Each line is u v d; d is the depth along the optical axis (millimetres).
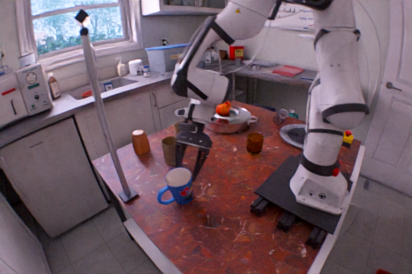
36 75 906
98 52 1556
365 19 1191
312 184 559
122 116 1334
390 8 893
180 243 539
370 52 1293
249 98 2480
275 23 1814
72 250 1135
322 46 399
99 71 1608
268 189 653
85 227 1327
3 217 667
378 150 1444
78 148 1166
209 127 1132
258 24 436
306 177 566
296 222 571
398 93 1146
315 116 532
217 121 1109
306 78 1399
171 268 879
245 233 558
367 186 1496
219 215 626
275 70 1581
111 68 1681
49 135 998
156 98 1491
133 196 697
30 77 882
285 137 1000
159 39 1968
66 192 1175
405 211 1144
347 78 376
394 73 1115
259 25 440
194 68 540
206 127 1180
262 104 2379
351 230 1160
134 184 771
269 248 504
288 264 452
